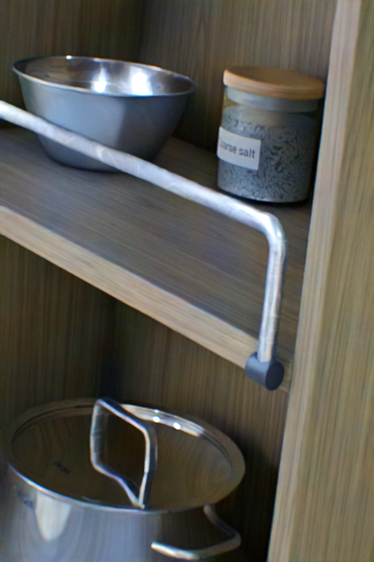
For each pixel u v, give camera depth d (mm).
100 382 1570
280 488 880
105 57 1454
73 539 1208
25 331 1477
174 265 1016
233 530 1241
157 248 1052
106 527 1199
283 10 1306
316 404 857
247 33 1348
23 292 1462
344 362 865
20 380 1490
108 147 972
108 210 1138
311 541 891
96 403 1323
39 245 1073
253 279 1008
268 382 858
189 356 1462
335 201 821
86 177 1235
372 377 889
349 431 888
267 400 1372
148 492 1237
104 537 1202
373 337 879
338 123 812
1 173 1211
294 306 960
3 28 1358
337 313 848
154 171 929
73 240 1044
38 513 1222
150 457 1268
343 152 814
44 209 1116
